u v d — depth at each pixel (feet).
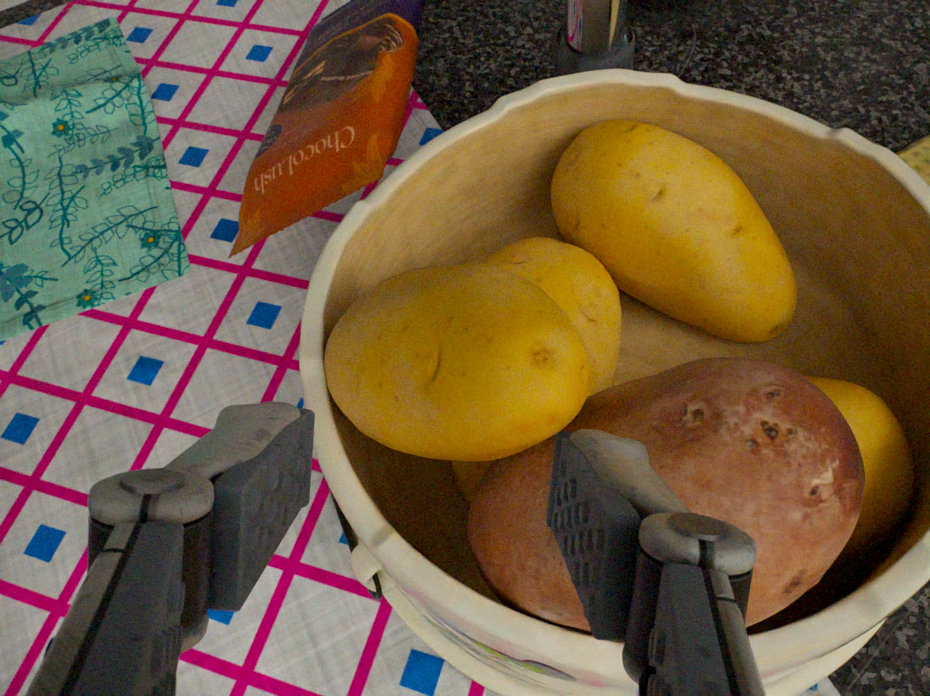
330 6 1.436
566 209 0.933
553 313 0.594
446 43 1.361
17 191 1.276
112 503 0.243
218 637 0.893
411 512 0.917
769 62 1.258
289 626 0.891
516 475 0.646
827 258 0.962
